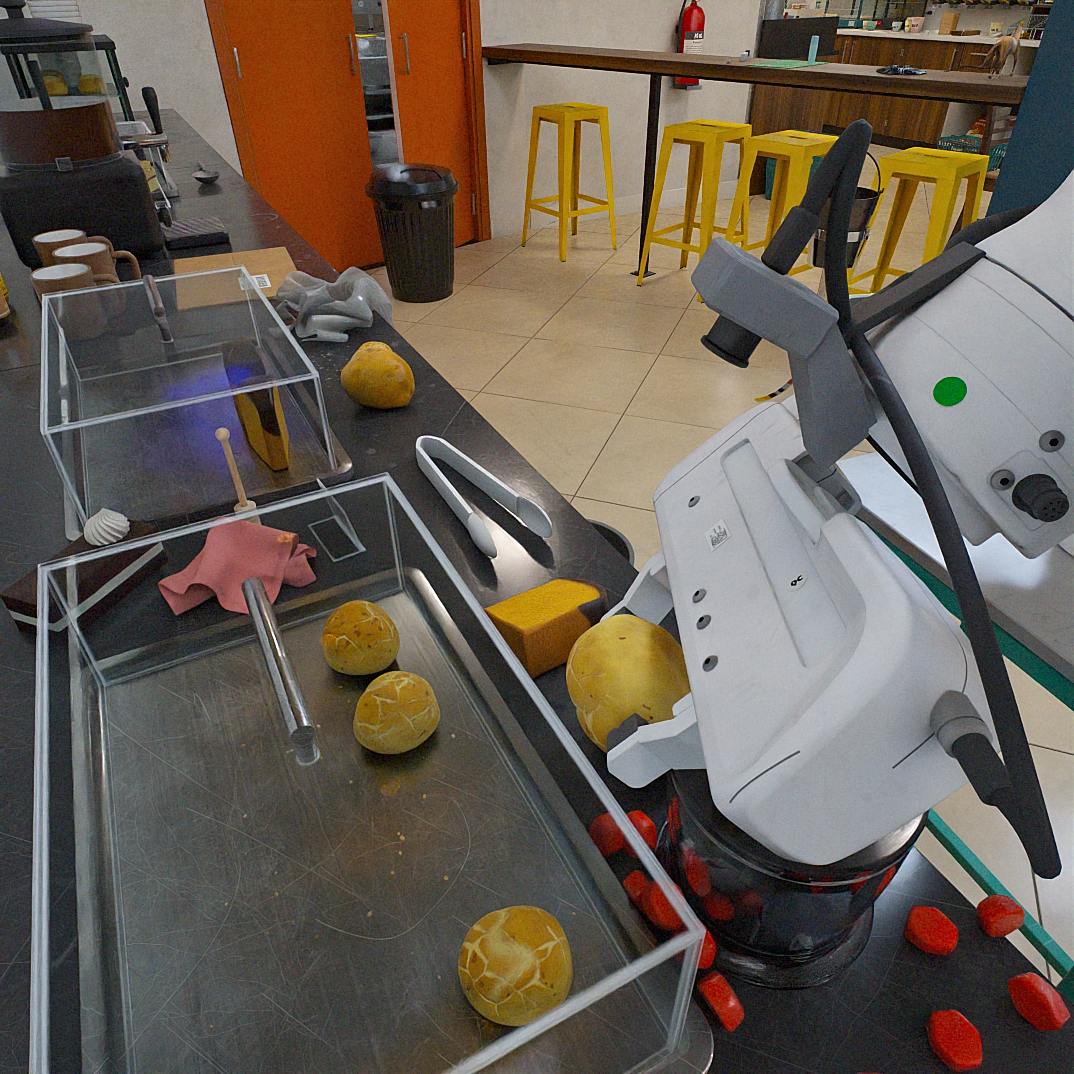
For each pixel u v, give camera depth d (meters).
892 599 0.190
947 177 2.851
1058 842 1.466
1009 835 1.479
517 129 4.663
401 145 4.013
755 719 0.212
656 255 4.547
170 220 1.500
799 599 0.235
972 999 0.402
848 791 0.193
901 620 0.185
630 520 2.348
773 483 0.258
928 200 5.534
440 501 0.791
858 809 0.196
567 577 0.689
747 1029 0.393
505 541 0.734
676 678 0.293
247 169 3.724
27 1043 0.392
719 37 4.976
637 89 4.901
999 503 0.213
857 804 0.195
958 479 0.218
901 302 0.230
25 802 0.507
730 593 0.261
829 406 0.234
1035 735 1.671
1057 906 1.366
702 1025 0.380
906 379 0.221
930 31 6.871
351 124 4.018
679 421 2.862
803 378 0.237
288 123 3.808
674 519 0.328
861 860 0.342
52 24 1.287
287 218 4.009
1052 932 1.330
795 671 0.212
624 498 2.447
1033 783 0.153
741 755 0.207
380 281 4.228
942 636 0.193
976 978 0.411
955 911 0.440
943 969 0.415
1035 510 0.204
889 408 0.206
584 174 5.035
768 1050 0.385
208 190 1.978
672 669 0.295
